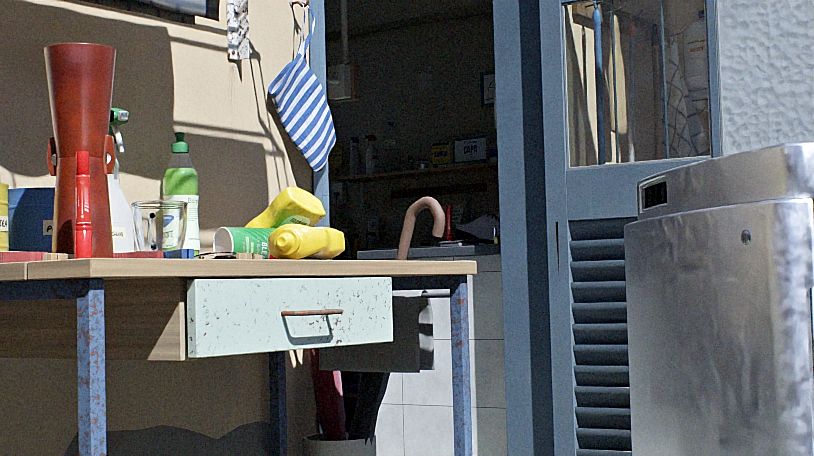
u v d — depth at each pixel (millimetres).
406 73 6931
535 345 3494
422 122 6861
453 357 2205
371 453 2462
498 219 4204
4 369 1961
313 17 2597
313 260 1840
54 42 2080
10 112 1998
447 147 6633
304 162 2614
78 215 1580
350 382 6705
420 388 3784
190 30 2349
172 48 2307
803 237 1965
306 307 1824
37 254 1692
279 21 2568
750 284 2037
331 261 1875
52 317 1791
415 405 3793
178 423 2271
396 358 2331
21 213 1858
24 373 1993
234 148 2435
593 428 3530
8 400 1965
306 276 1893
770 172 2034
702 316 2184
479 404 3664
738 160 2120
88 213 1584
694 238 2210
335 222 7124
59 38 2089
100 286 1516
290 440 2530
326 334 1860
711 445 2159
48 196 1860
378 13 6849
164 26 2293
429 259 3779
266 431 2465
